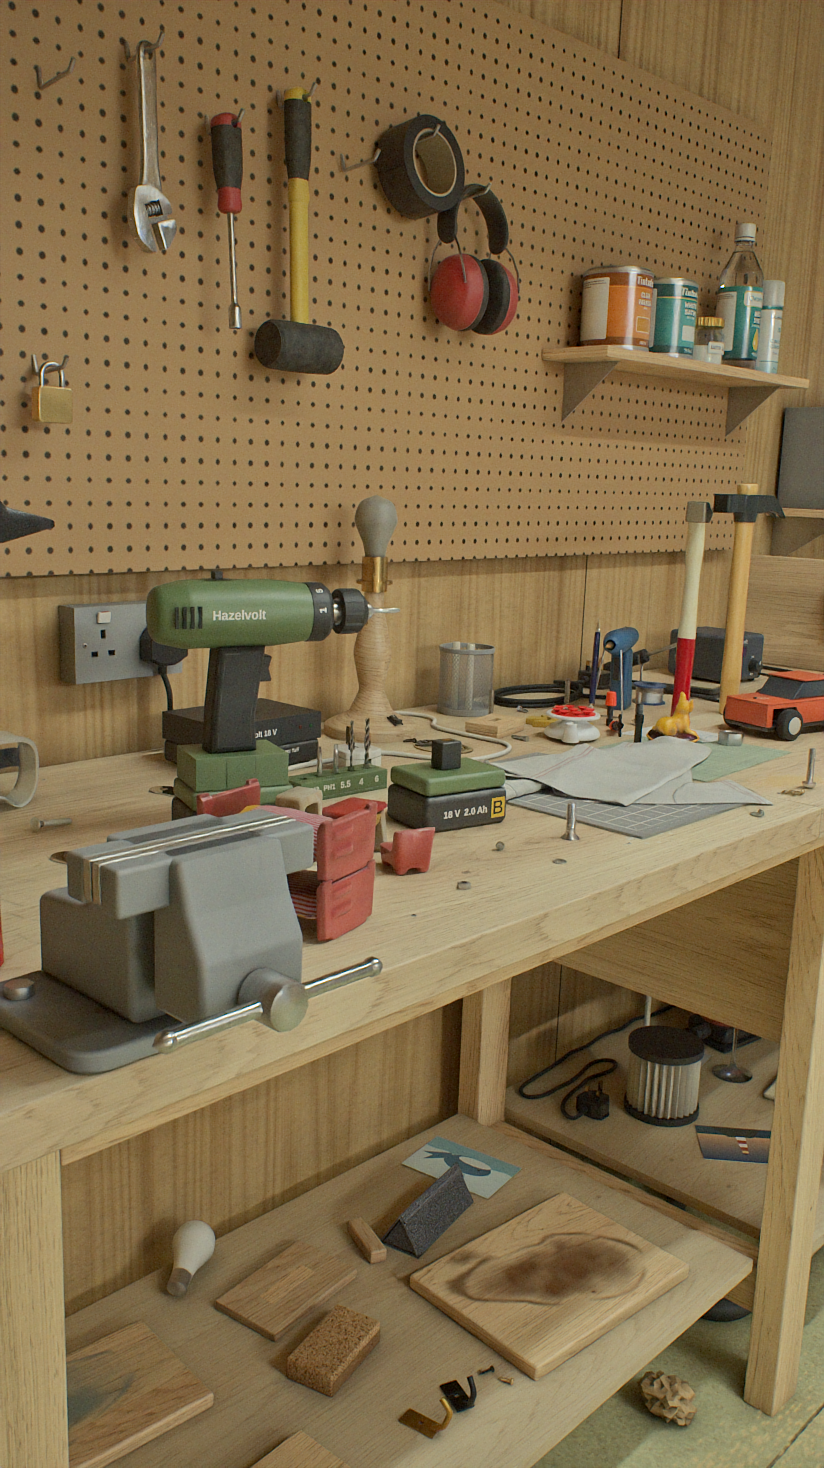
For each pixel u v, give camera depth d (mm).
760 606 2398
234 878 698
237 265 1447
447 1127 1962
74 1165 1528
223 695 1101
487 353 1786
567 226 1868
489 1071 1982
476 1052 1965
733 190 2179
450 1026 2036
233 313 1385
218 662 1096
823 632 2315
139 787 1320
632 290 1832
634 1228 1711
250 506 1521
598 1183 1819
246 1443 1310
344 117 1525
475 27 1660
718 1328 1837
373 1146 1943
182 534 1455
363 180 1564
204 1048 744
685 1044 2012
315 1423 1341
